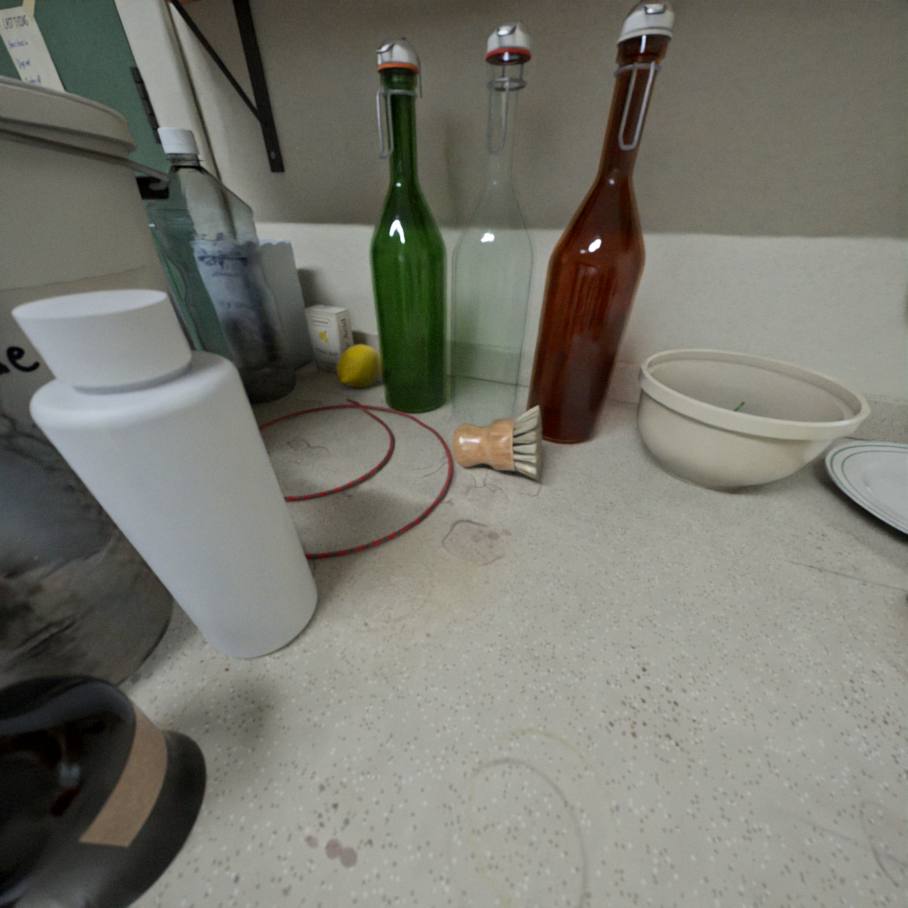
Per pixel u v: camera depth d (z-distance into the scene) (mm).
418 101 398
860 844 151
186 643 219
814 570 263
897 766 172
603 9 314
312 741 180
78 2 475
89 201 204
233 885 142
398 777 168
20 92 164
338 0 376
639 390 464
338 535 290
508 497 328
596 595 246
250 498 160
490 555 274
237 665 209
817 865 146
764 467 284
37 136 176
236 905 138
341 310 510
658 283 407
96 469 125
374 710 191
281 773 170
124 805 121
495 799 162
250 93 457
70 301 121
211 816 158
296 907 137
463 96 381
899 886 142
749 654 214
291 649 216
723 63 307
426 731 183
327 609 238
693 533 292
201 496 142
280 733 182
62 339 109
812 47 286
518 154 390
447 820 157
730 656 213
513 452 325
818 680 203
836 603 242
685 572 262
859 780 168
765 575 260
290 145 473
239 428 148
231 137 496
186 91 472
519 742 179
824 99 298
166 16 436
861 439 405
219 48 442
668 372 379
